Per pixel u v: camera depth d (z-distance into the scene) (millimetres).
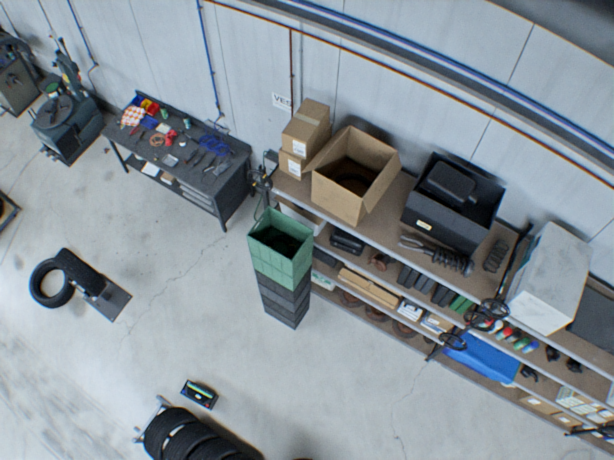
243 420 4462
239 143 4869
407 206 3169
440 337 3934
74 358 4711
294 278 3573
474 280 3159
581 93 2174
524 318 2946
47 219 5546
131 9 3932
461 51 2482
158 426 3851
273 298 4317
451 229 3087
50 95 5722
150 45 4296
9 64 5765
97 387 4571
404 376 4675
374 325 4799
